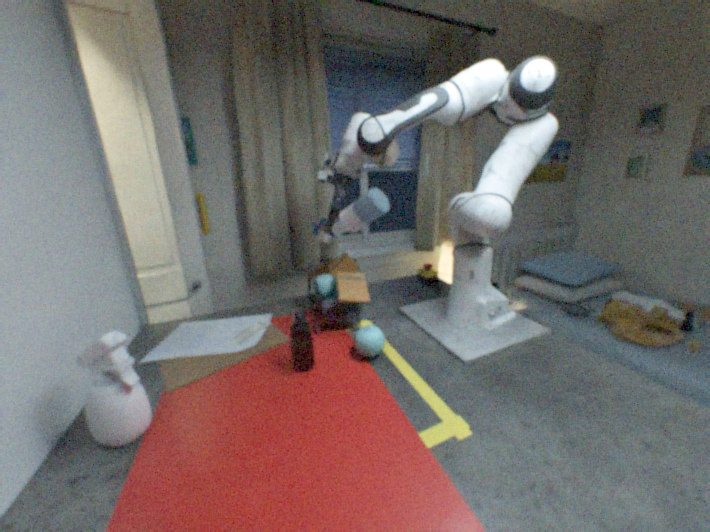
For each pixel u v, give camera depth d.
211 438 0.485
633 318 1.405
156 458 0.453
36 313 0.483
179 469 0.434
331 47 1.314
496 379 0.610
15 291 0.448
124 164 0.911
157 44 0.884
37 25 0.590
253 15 1.035
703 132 1.599
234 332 0.824
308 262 1.339
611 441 0.461
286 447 0.464
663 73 1.731
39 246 0.510
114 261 0.771
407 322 0.866
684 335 1.384
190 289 1.079
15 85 0.507
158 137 0.935
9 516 0.381
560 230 2.200
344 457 0.445
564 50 1.862
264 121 1.131
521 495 0.387
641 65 1.818
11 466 0.403
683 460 0.428
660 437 0.466
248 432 0.495
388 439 0.473
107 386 0.452
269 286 1.403
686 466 0.419
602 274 1.779
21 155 0.498
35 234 0.505
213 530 0.356
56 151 0.593
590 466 0.423
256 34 1.054
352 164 0.796
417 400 0.558
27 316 0.464
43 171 0.547
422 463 0.432
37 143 0.541
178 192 0.994
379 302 1.015
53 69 0.622
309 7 1.096
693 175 1.657
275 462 0.440
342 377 0.627
